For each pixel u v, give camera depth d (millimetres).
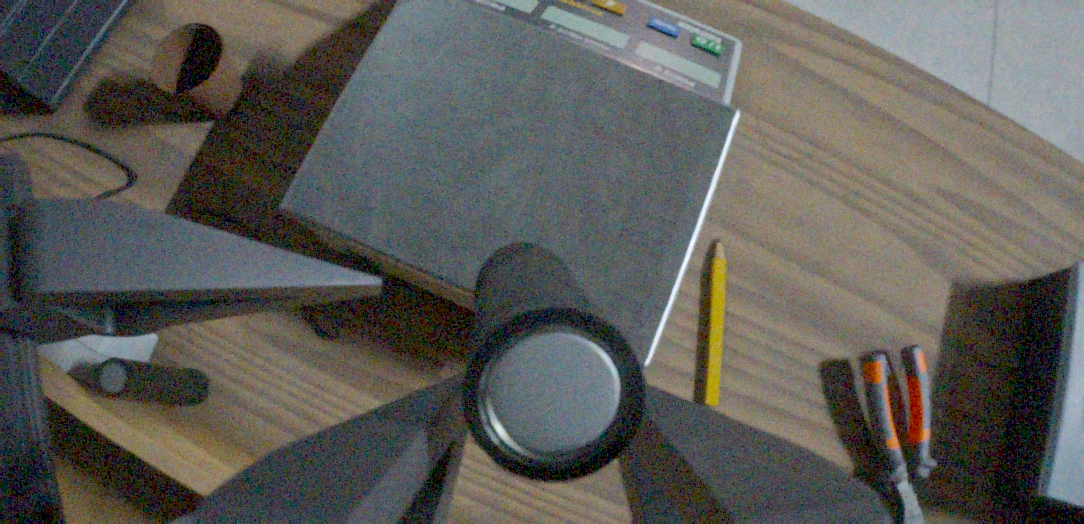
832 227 592
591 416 100
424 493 115
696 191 472
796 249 584
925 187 609
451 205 459
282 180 573
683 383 549
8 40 470
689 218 466
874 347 566
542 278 131
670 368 552
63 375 414
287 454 86
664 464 97
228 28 609
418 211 457
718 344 552
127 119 580
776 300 571
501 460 99
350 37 612
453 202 460
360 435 97
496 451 99
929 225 599
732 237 583
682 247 461
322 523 68
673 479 92
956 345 570
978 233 601
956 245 596
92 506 550
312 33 612
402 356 542
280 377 531
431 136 471
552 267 161
